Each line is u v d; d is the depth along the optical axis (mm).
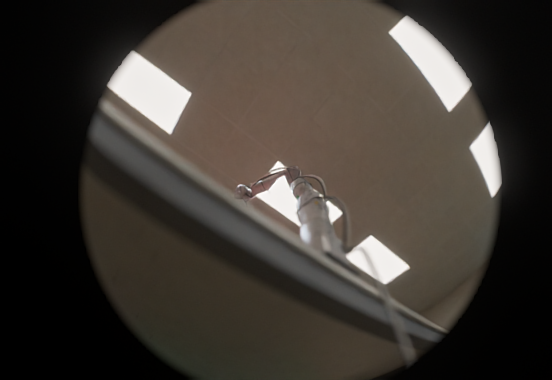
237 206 253
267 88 1942
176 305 369
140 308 390
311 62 1822
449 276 3296
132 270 323
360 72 1850
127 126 207
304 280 250
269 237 266
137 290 354
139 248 295
